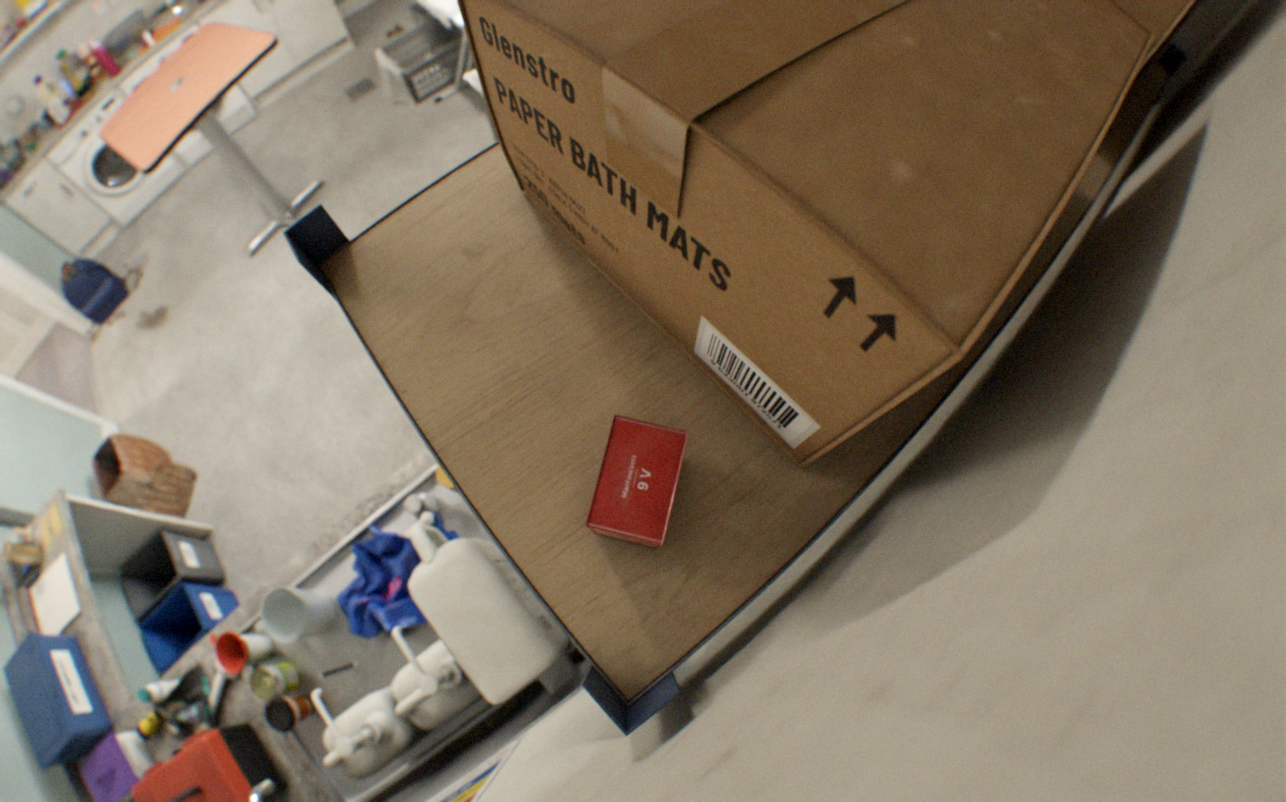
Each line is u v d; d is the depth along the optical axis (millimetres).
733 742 187
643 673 293
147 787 733
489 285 372
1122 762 52
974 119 190
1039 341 319
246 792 789
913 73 197
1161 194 270
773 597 360
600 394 347
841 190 174
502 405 344
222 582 1894
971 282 164
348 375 2206
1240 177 150
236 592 1884
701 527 321
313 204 2517
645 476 269
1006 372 337
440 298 369
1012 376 315
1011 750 77
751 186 184
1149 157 394
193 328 2285
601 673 292
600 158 252
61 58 1603
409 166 2583
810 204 172
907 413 345
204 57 1551
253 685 906
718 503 326
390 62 2504
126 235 2512
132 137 1418
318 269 377
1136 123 475
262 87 2651
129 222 2521
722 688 261
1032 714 81
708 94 184
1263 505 59
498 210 393
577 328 362
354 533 1100
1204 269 144
